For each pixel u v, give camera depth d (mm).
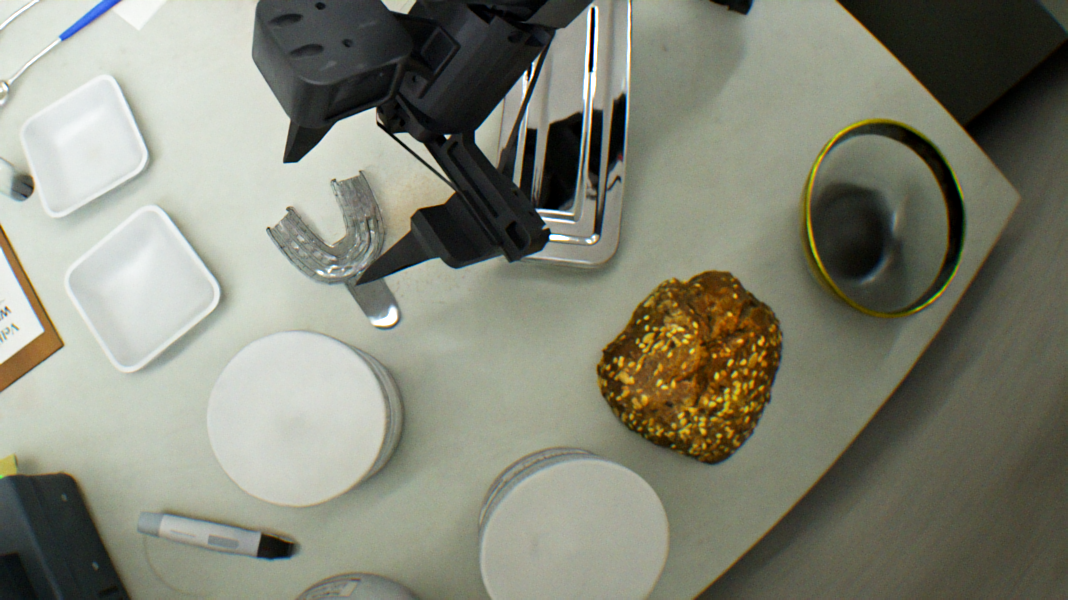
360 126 509
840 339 347
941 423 260
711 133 436
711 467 340
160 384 457
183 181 524
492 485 362
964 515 177
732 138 430
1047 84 450
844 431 319
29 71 609
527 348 410
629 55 434
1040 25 412
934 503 207
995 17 464
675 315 368
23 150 573
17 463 451
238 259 487
